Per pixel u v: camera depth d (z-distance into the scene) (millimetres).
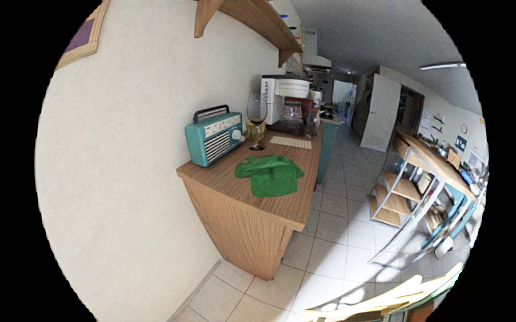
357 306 172
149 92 252
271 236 347
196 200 471
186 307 462
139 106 240
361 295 485
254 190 332
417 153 533
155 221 351
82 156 110
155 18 136
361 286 554
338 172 1982
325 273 744
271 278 637
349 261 787
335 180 1800
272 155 429
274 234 334
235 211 363
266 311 525
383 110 2354
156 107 290
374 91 2236
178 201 447
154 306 253
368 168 2089
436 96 1105
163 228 385
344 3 523
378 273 591
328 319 242
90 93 93
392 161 2377
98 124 142
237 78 580
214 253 754
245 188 341
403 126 2940
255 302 587
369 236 952
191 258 545
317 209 1352
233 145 525
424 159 437
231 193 323
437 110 1255
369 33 907
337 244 958
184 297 475
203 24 255
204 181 360
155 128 308
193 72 360
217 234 565
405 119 2787
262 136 626
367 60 2013
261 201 303
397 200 1002
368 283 552
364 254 803
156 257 343
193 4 195
